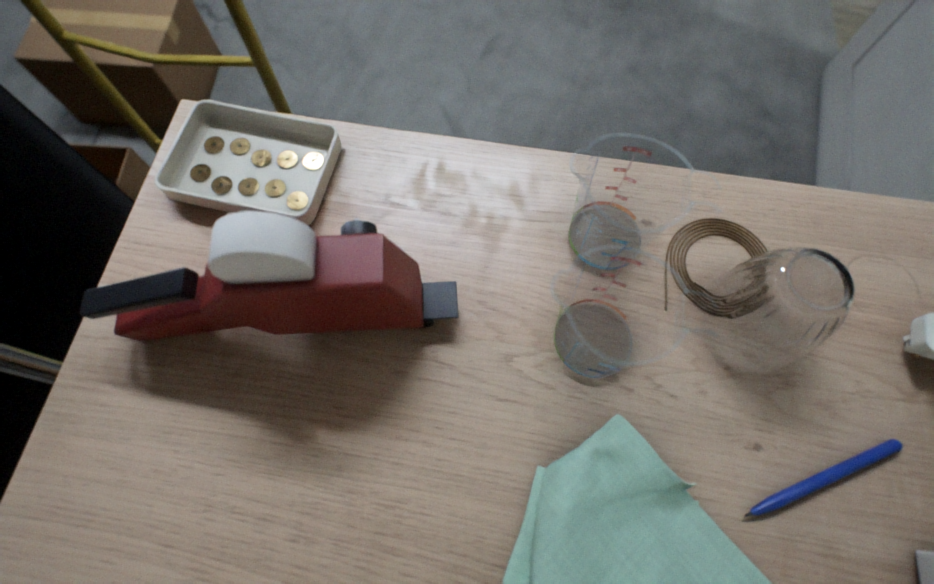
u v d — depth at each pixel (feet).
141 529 1.226
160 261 1.478
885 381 1.404
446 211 1.561
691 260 1.523
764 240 1.553
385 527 1.241
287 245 0.980
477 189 1.592
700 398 1.374
